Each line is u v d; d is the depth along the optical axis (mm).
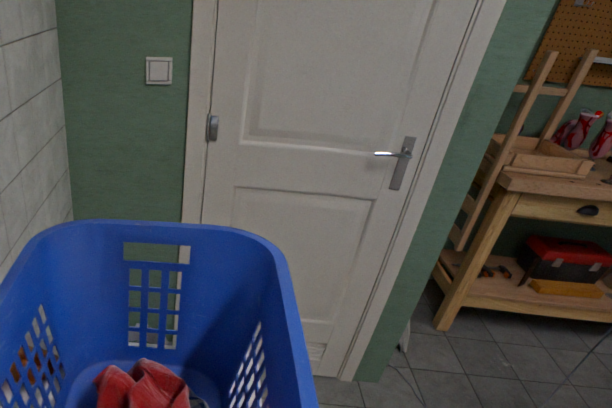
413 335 2222
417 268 1565
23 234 1198
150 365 734
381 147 1313
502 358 2075
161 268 758
